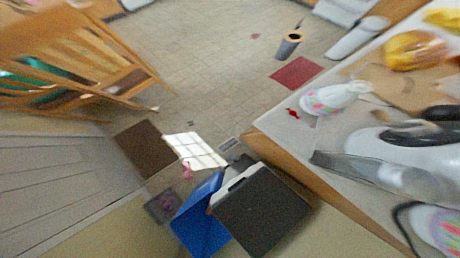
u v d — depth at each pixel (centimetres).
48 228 49.1
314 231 40.5
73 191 64.4
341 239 34.5
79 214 58.8
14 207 47.6
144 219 78.2
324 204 46.8
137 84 83.4
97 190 72.8
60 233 49.5
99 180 78.7
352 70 26.9
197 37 157.5
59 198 58.5
